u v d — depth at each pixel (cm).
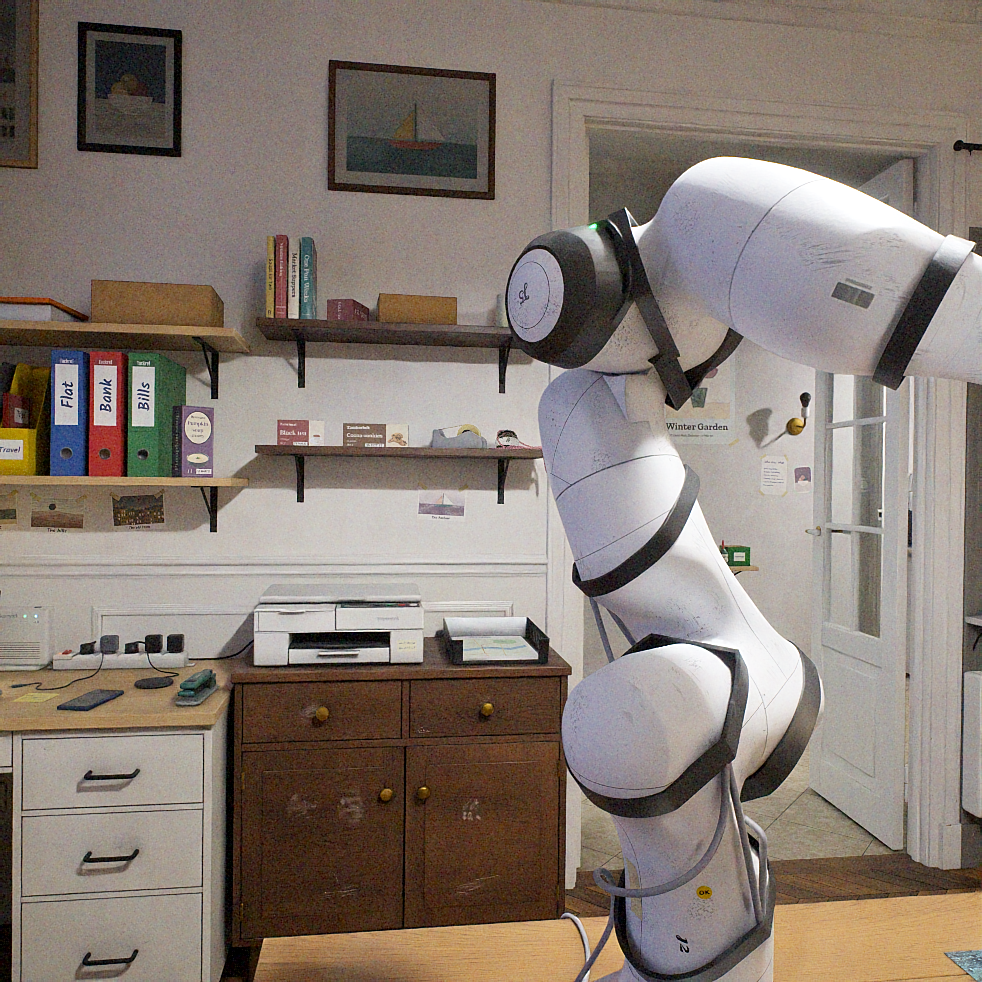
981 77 274.4
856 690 309.3
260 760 200.0
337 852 202.5
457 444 234.0
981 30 272.6
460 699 206.7
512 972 86.9
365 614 207.0
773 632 64.6
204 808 185.5
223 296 240.8
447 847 206.3
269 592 217.6
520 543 253.9
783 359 449.2
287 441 229.8
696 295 56.5
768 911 58.4
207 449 221.7
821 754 335.4
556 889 210.1
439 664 209.8
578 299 57.8
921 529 276.6
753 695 58.9
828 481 333.6
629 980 62.2
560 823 210.7
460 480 251.1
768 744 59.5
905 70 270.5
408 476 248.9
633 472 63.6
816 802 328.7
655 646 65.7
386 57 246.8
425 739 205.6
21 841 180.3
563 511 67.1
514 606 253.9
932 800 273.7
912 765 281.7
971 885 261.7
